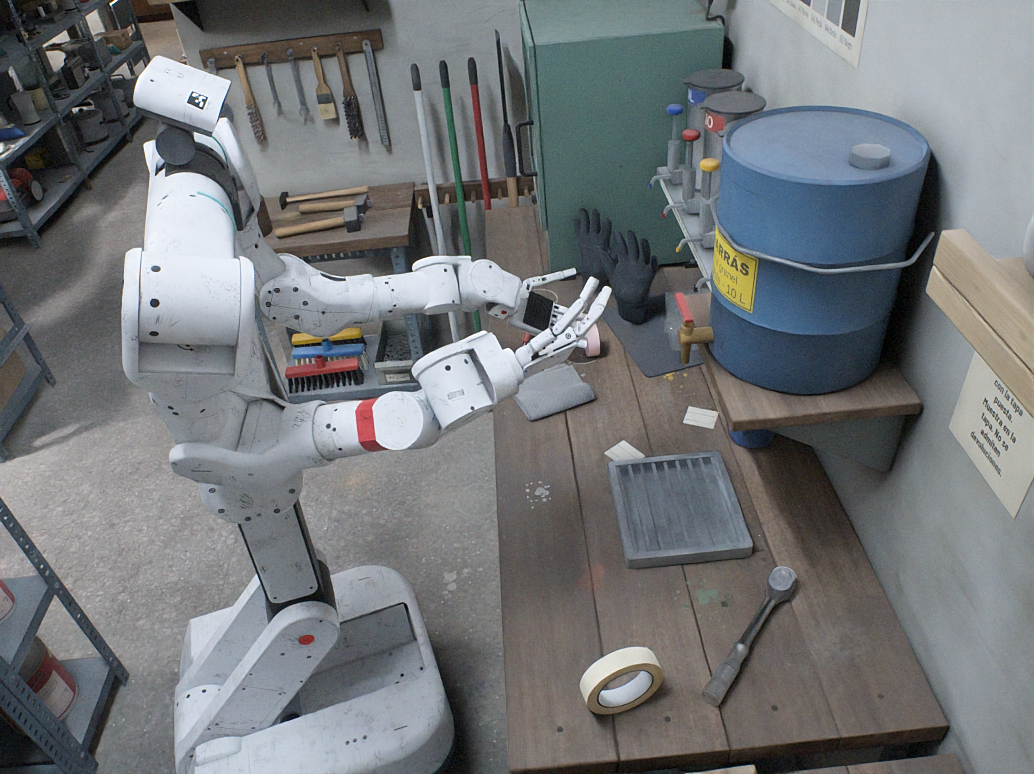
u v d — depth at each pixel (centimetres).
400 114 251.8
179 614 231.6
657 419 150.5
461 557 239.8
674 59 161.5
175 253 87.3
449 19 234.5
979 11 79.5
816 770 98.9
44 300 388.4
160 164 103.6
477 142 239.3
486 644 215.4
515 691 109.1
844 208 84.9
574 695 107.9
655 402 154.4
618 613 117.6
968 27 81.7
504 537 131.0
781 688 105.9
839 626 112.5
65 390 326.2
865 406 99.3
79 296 388.3
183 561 247.7
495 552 240.2
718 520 127.1
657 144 172.9
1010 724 86.4
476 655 213.0
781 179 85.6
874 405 99.3
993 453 85.4
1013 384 42.7
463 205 250.2
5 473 288.0
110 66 540.2
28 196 450.7
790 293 93.2
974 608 92.2
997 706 88.9
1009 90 76.2
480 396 101.6
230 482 108.6
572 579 123.2
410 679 167.2
